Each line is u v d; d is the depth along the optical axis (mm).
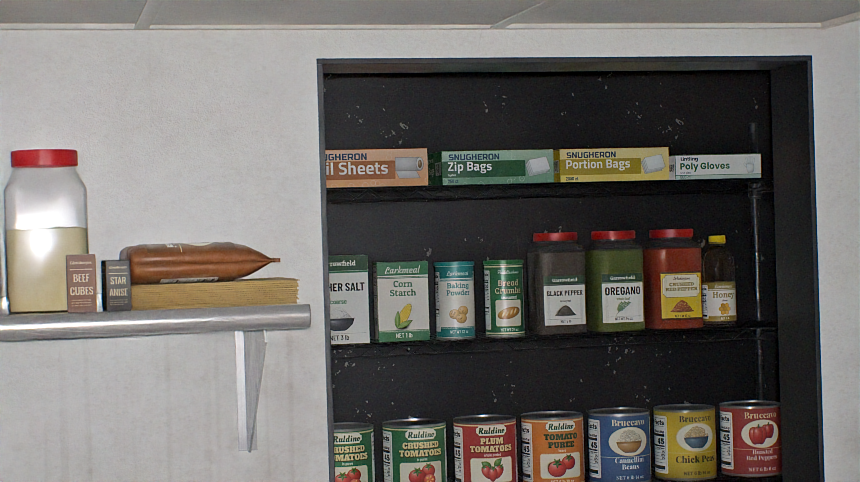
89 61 2792
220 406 2837
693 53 3029
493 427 4200
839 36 3092
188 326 2529
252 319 2549
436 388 4513
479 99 4544
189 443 2825
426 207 4510
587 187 4610
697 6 2777
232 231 2843
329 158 4212
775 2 2758
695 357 4678
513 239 4563
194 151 2829
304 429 2869
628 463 4282
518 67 3033
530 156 4289
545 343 4228
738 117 4710
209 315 2535
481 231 4543
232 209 2843
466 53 2935
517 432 4563
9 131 2762
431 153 4513
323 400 2876
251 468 2848
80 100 2788
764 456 4364
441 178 4243
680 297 4331
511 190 4562
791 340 3173
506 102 4560
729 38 3044
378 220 4480
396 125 4492
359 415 4466
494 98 4553
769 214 4729
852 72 3098
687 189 4662
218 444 2836
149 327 2515
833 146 3089
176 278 2619
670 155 4665
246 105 2849
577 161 4327
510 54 2953
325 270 2874
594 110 4616
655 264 4338
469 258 4535
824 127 3085
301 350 2868
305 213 2871
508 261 4238
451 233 4525
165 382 2817
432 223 4513
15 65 2765
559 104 4594
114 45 2801
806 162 3090
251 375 2754
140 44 2810
